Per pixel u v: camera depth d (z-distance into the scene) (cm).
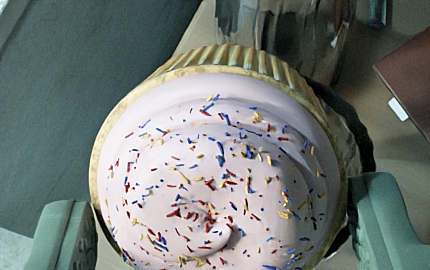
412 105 48.1
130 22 80.1
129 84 90.1
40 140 72.1
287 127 18.9
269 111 19.1
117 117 20.3
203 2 56.9
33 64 62.7
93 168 20.8
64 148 79.4
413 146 54.4
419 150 54.3
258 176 18.1
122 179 19.1
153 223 18.5
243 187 18.1
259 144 18.2
